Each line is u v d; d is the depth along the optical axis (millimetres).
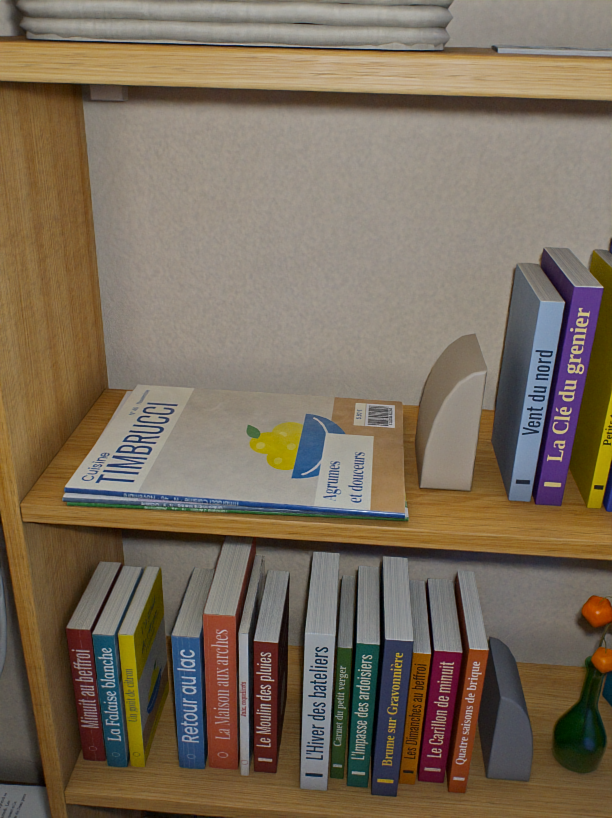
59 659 769
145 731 826
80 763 834
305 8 481
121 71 472
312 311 842
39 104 649
